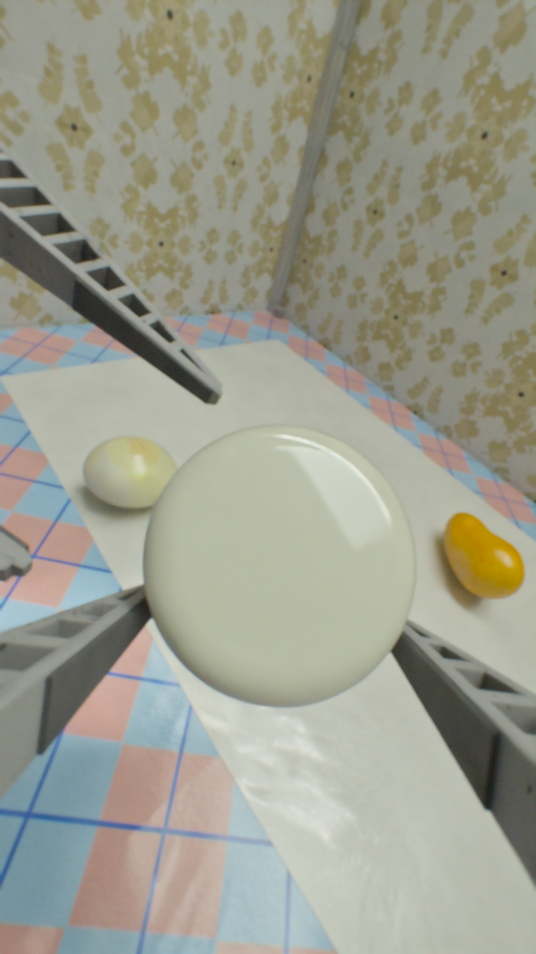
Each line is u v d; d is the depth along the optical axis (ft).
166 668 0.860
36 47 1.148
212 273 2.050
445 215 1.601
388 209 1.765
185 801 0.712
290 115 1.758
